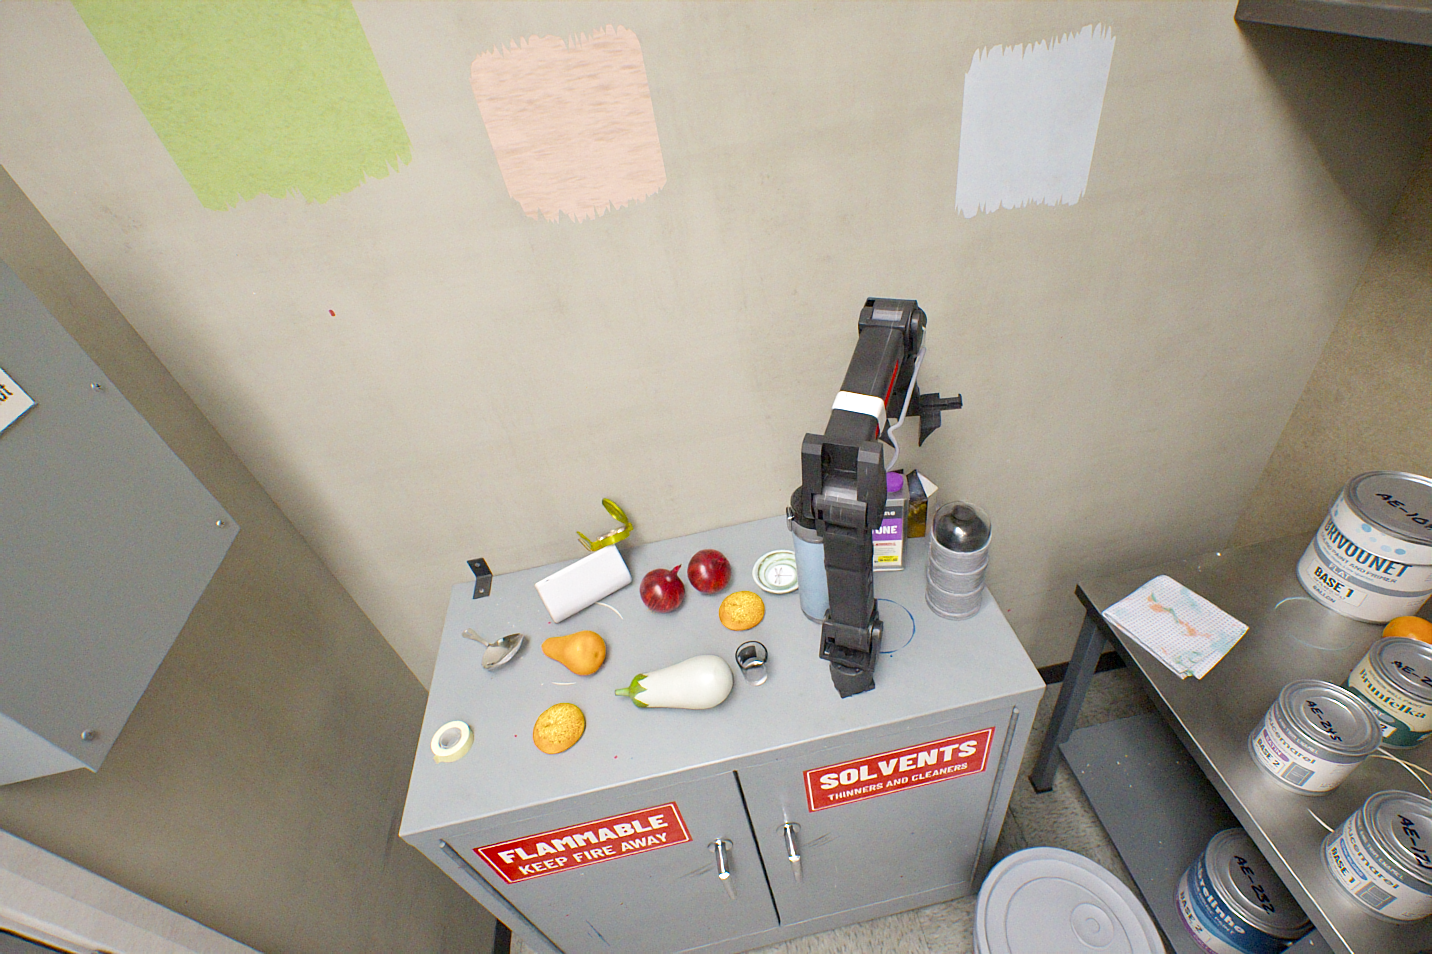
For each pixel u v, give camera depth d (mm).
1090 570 1598
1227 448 1405
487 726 1020
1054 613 1689
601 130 826
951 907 1529
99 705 627
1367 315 1180
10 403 604
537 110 800
